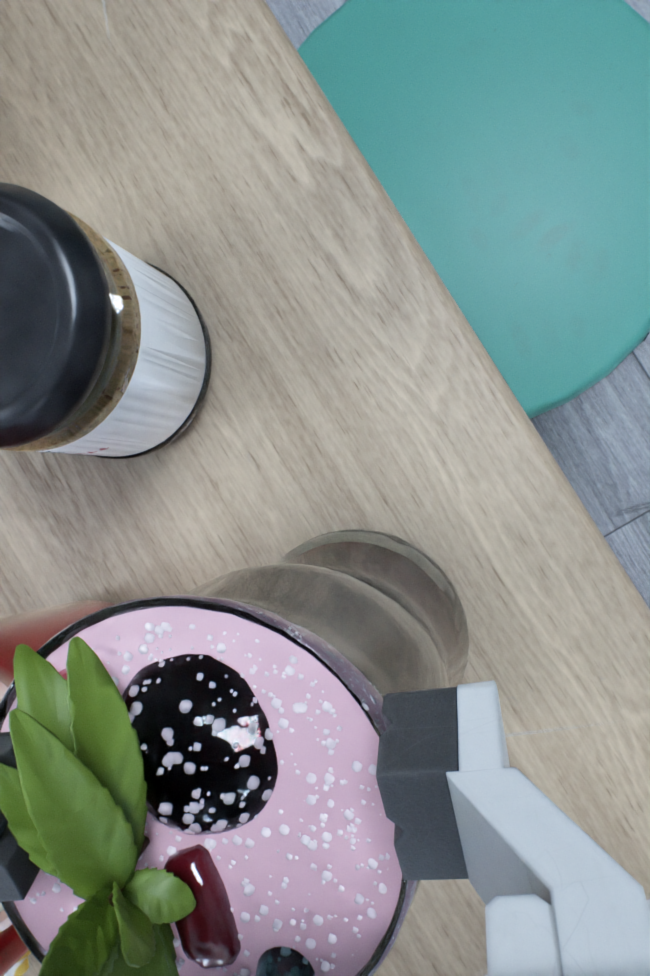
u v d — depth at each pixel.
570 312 0.517
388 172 0.533
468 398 0.251
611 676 0.249
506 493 0.251
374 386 0.257
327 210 0.256
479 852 0.086
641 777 0.249
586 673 0.250
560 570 0.250
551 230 0.515
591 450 0.949
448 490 0.255
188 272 0.267
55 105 0.272
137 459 0.275
